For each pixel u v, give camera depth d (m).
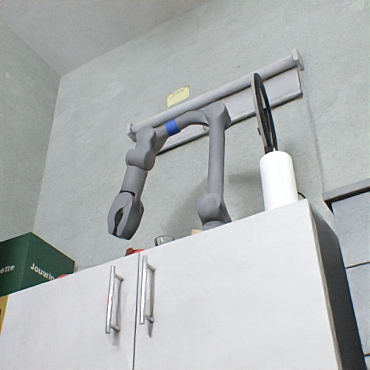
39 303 1.467
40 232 2.313
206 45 2.380
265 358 1.052
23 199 2.361
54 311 1.422
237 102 2.059
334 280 1.155
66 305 1.410
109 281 1.374
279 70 1.999
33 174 2.470
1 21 2.638
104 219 2.142
